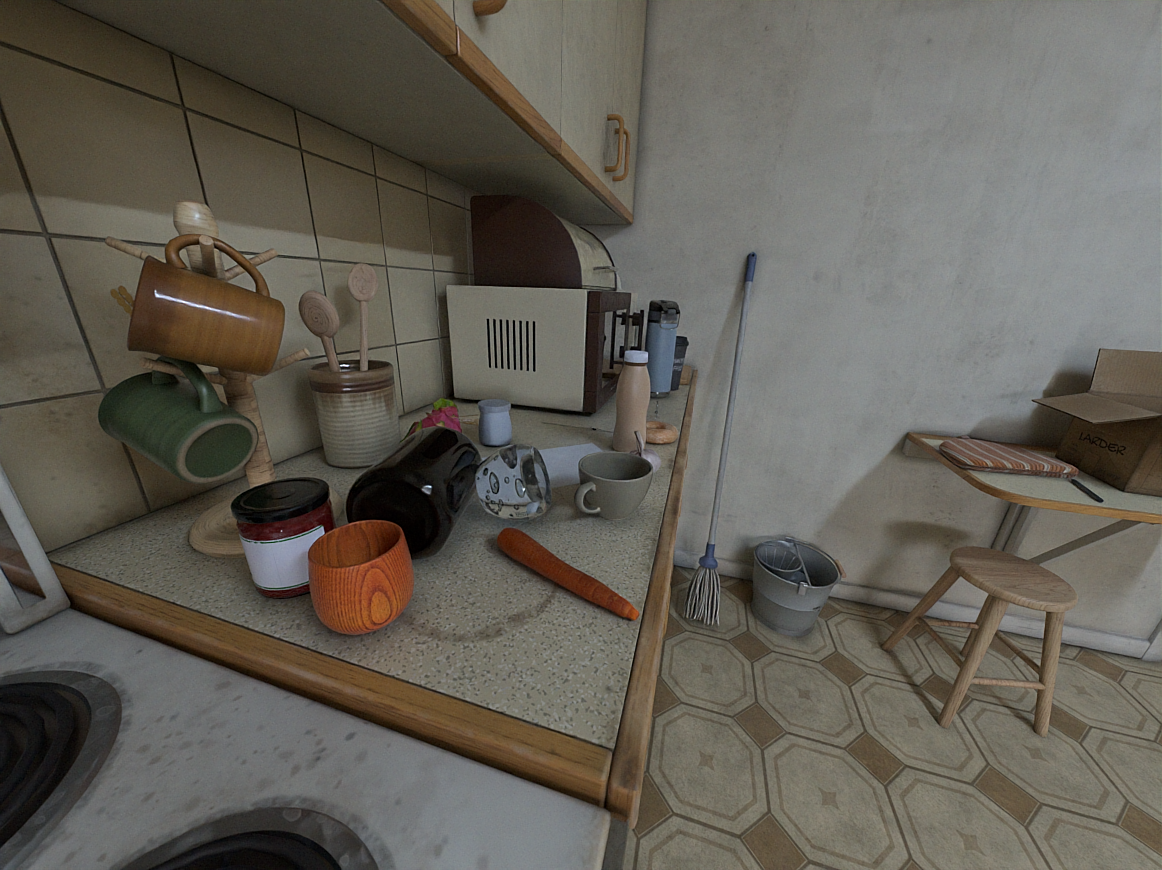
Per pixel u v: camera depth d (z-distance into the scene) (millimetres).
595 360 875
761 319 1465
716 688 1299
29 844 209
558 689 291
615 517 506
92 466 434
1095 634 1471
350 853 211
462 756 263
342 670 299
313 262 648
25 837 211
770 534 1717
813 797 1020
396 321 840
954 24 1097
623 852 220
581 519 511
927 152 1196
